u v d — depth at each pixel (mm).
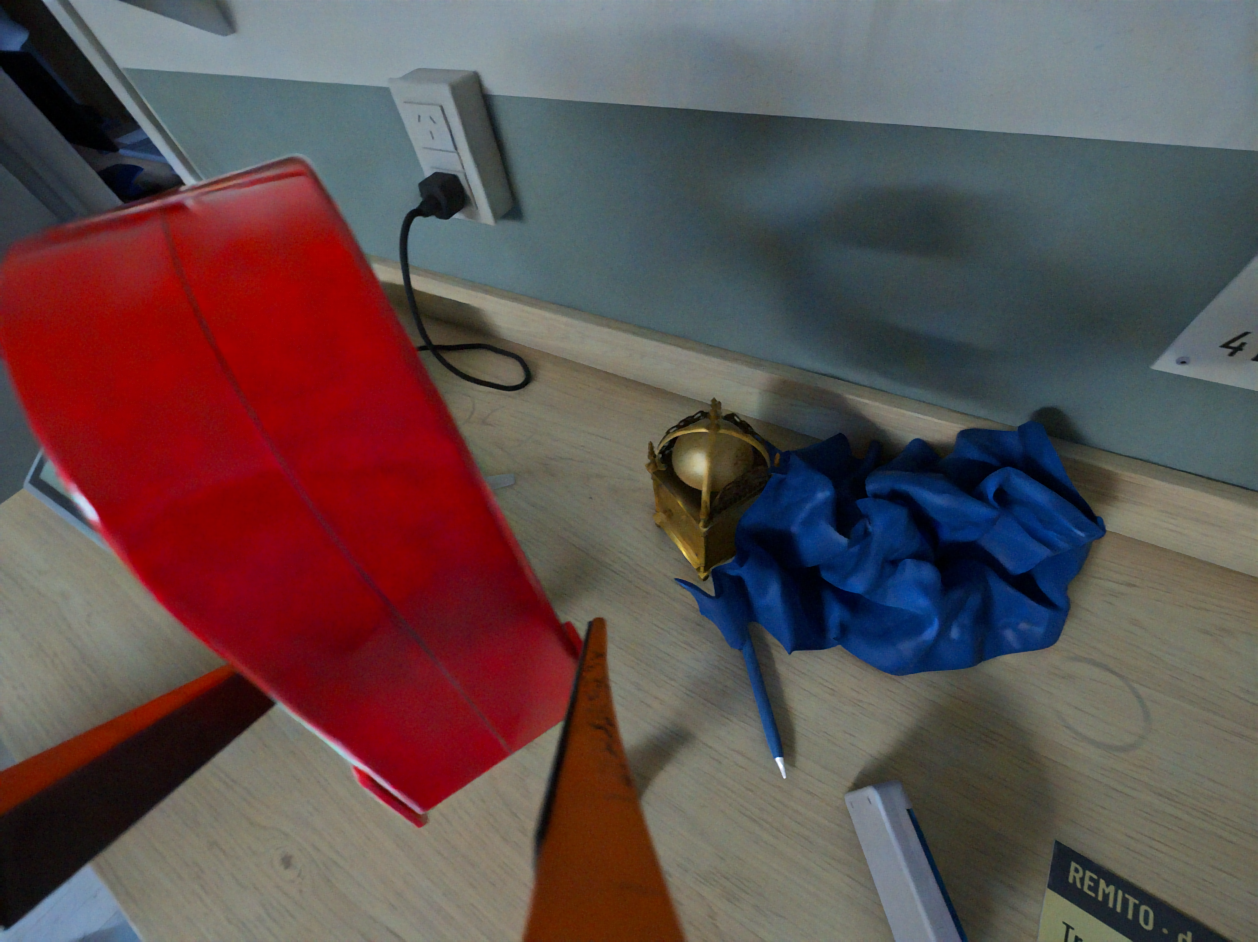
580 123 415
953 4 262
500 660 119
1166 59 241
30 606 517
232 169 750
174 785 94
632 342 555
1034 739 347
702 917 314
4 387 1456
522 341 663
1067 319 342
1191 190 268
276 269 85
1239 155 251
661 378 575
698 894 320
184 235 87
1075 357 357
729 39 322
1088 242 306
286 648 92
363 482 88
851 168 340
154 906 352
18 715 448
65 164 1417
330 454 85
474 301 651
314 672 97
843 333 436
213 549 81
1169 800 319
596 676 104
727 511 373
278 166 100
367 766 114
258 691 115
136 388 77
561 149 442
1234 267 281
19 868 70
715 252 441
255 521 83
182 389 79
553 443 561
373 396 86
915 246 356
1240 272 281
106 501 76
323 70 516
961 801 332
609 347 581
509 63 409
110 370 77
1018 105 278
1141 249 296
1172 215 279
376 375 86
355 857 354
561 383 617
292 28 496
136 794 87
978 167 306
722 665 400
